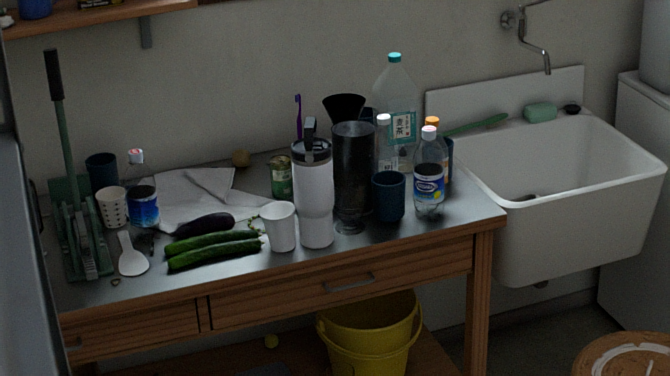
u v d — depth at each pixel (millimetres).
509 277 2543
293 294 2220
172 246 2172
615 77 2953
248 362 2758
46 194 2464
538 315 3252
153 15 2374
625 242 2623
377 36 2614
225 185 2457
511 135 2803
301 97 2612
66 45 2327
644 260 2940
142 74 2429
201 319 2168
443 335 3137
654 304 2927
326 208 2140
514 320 3222
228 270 2122
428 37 2669
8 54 2283
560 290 3249
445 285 3060
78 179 2359
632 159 2687
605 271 3173
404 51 2661
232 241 2181
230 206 2370
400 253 2276
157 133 2510
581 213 2498
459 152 2762
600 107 2981
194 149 2566
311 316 2929
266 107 2589
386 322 2751
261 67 2535
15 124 1058
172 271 2125
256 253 2180
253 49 2506
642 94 2792
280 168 2339
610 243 2602
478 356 2500
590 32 2850
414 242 2232
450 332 3143
